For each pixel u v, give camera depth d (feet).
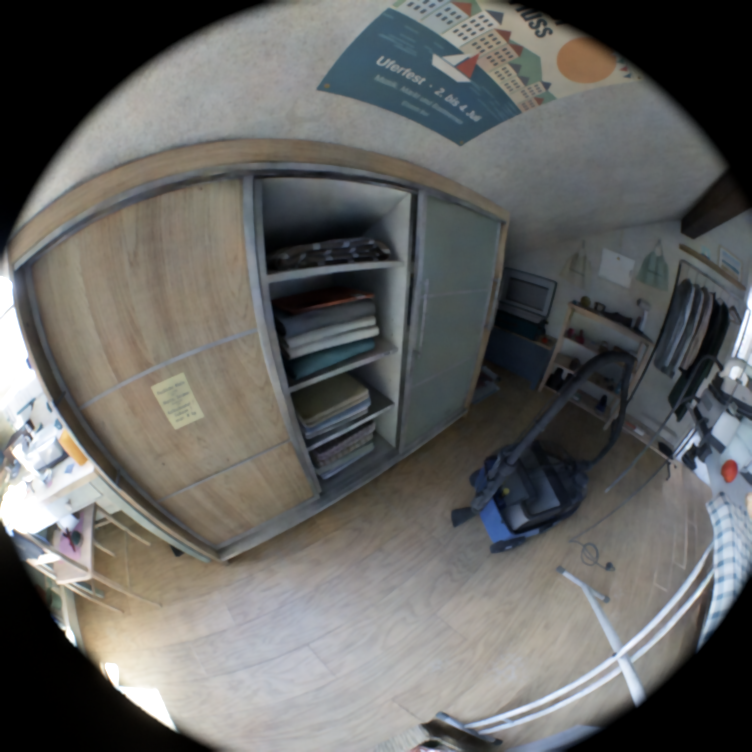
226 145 0.593
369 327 2.582
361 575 2.417
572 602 1.616
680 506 2.003
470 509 2.947
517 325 5.667
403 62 0.328
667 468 3.074
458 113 0.787
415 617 1.914
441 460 4.171
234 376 1.589
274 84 0.326
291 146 0.842
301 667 1.153
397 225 2.176
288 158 0.892
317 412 2.671
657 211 1.509
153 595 1.173
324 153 0.998
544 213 2.747
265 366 1.749
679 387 2.744
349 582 2.317
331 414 2.779
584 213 2.550
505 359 6.630
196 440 1.528
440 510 3.311
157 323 0.989
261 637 1.393
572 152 0.999
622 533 2.262
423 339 2.598
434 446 4.462
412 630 1.755
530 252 5.552
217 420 1.619
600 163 0.999
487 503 2.777
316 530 2.936
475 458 4.197
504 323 5.951
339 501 3.399
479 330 3.772
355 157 1.136
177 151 0.413
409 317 3.040
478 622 1.760
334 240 2.254
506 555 2.560
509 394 5.999
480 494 2.615
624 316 3.656
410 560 2.628
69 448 0.554
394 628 1.783
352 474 3.564
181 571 1.773
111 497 0.913
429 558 2.646
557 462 2.431
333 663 1.287
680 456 3.220
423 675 1.173
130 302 0.778
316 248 1.740
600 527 2.540
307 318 2.003
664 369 2.695
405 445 3.895
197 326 1.219
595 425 4.850
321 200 1.611
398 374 3.206
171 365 1.176
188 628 1.048
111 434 0.891
